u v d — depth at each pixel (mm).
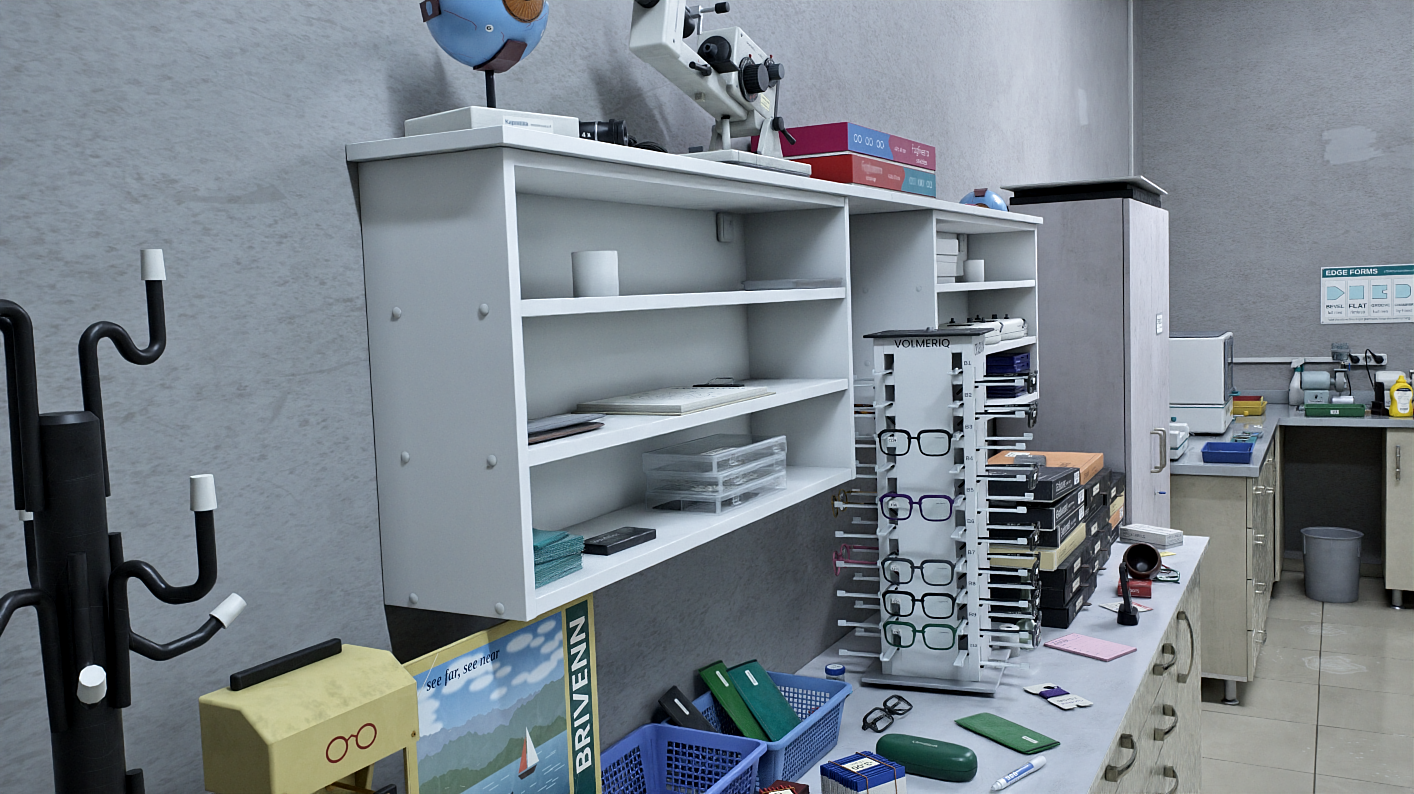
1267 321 6262
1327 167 6070
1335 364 6131
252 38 1172
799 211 2078
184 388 1104
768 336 2128
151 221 1073
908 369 2185
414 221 1264
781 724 1965
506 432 1231
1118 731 1997
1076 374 3564
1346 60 5990
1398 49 5882
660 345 1868
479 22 1253
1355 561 5660
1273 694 4489
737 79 1786
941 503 2083
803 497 1887
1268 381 6286
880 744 1870
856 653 2291
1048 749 1918
